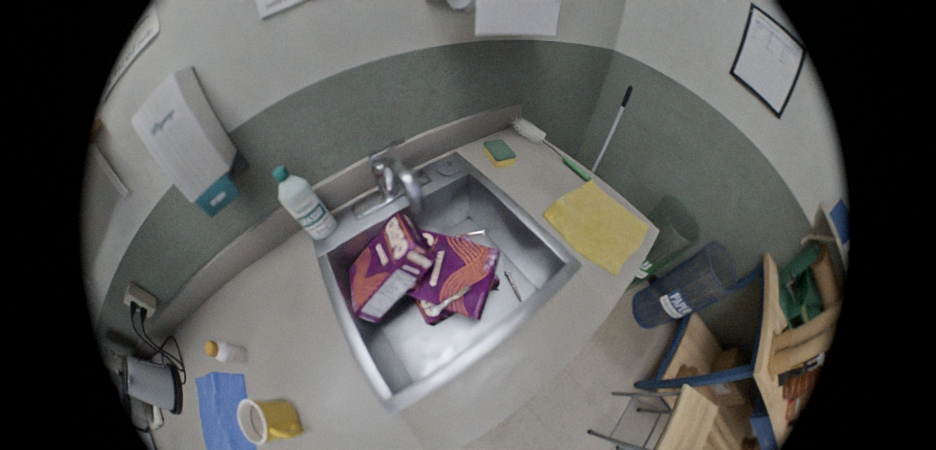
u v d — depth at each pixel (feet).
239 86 0.662
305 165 1.332
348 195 1.704
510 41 1.575
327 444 0.714
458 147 2.138
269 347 1.013
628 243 1.469
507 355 1.085
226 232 1.103
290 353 1.018
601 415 2.687
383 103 1.413
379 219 1.621
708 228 2.435
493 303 1.868
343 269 1.682
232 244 1.151
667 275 3.072
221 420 0.535
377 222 1.609
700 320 2.857
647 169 3.207
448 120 1.902
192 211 0.787
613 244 1.466
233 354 0.804
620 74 2.667
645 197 3.509
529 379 0.999
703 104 1.695
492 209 1.906
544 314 1.213
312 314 1.189
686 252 3.030
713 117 1.643
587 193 1.775
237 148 0.865
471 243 1.618
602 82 2.988
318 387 0.922
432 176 1.884
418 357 1.598
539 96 2.379
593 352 3.453
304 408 0.825
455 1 0.909
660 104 2.367
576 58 2.195
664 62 1.880
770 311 0.797
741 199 1.663
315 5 0.636
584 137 4.118
